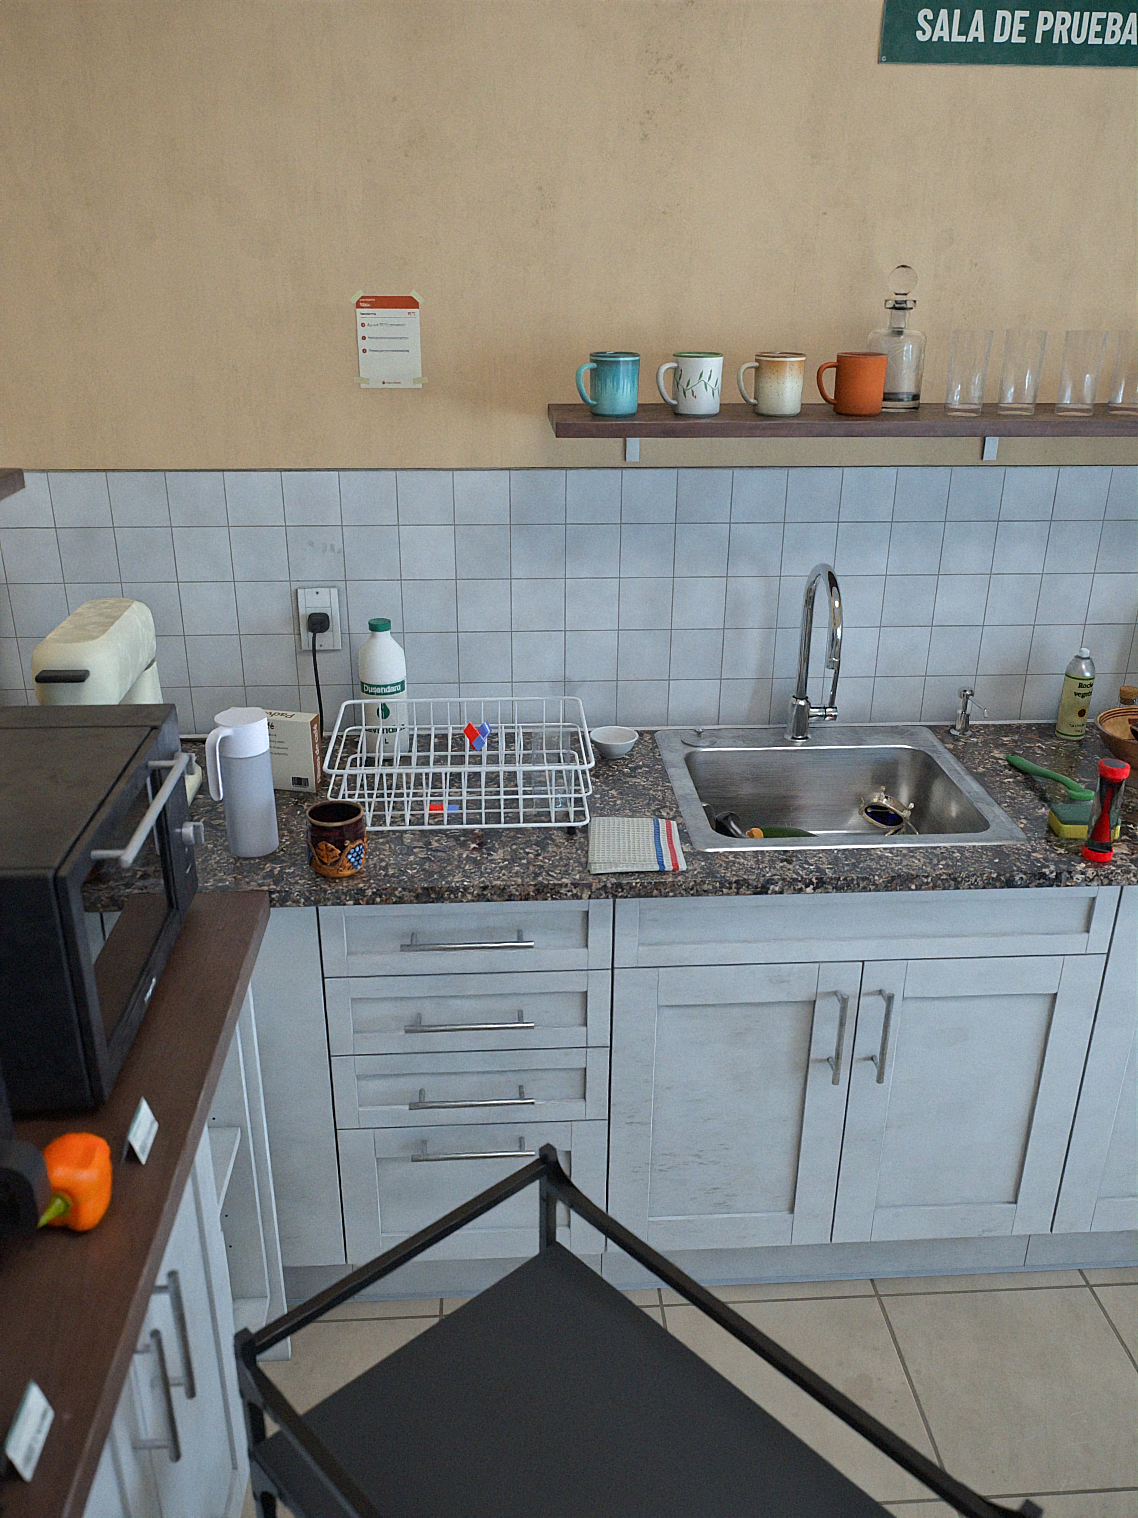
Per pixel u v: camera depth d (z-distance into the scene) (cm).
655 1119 206.7
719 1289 228.7
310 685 232.3
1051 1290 229.0
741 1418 126.9
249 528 220.2
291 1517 187.5
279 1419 115.5
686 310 211.3
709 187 204.1
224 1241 199.9
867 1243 228.1
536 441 218.3
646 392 216.2
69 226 200.2
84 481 215.2
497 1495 119.0
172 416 212.7
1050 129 203.9
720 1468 121.7
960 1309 224.8
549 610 229.6
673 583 229.1
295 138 197.4
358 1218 209.9
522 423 217.0
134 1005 143.7
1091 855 189.7
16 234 200.2
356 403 213.8
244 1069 189.5
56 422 211.9
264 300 206.5
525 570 226.4
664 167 202.4
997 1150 214.1
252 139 197.0
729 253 208.2
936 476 224.4
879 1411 205.1
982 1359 214.8
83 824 131.1
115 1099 136.1
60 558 220.1
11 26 189.0
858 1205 215.9
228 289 205.4
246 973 162.5
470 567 225.5
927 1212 217.6
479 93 196.6
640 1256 134.6
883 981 197.9
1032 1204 218.4
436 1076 200.5
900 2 195.0
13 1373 103.2
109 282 203.9
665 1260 133.4
